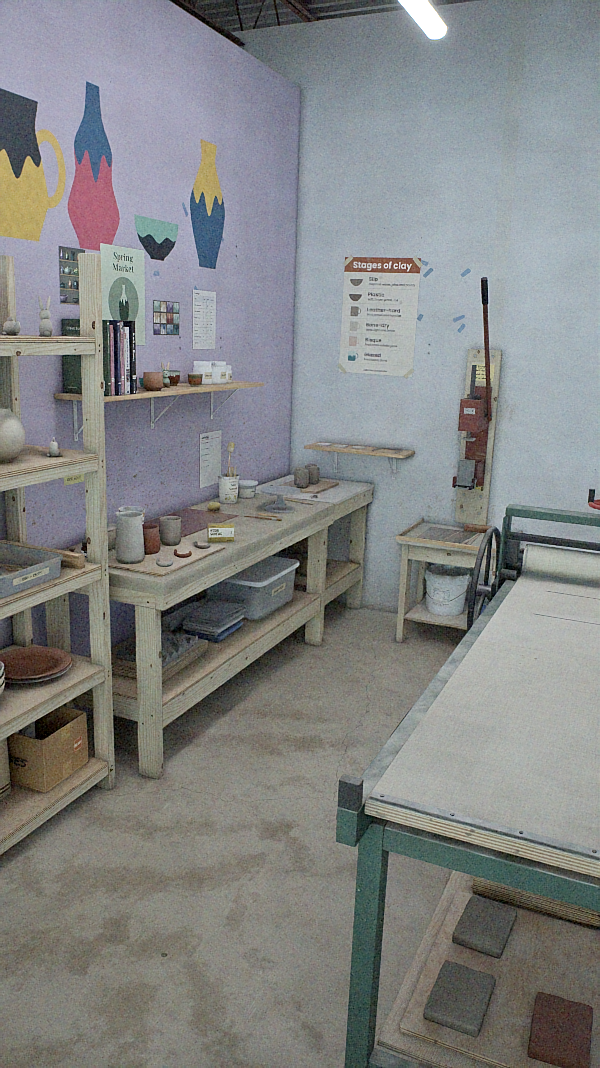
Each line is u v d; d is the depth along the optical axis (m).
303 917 2.363
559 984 1.836
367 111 4.437
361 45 4.372
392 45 4.305
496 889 2.133
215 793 2.991
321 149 4.591
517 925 2.025
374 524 4.953
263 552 3.559
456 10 4.134
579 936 1.990
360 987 1.621
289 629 4.039
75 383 3.072
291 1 5.118
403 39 4.275
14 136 2.707
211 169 3.837
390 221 4.517
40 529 3.099
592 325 4.197
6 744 2.694
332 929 2.318
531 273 4.267
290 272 4.751
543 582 2.798
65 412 3.140
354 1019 1.646
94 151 3.079
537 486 4.495
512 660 2.108
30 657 2.857
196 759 3.225
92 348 2.572
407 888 2.504
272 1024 1.983
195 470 4.079
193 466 4.057
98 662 2.867
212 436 4.183
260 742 3.378
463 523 4.718
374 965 1.599
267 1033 1.955
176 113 3.522
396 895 2.471
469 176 4.290
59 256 2.987
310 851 2.672
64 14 2.831
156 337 3.621
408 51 4.278
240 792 3.004
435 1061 1.645
